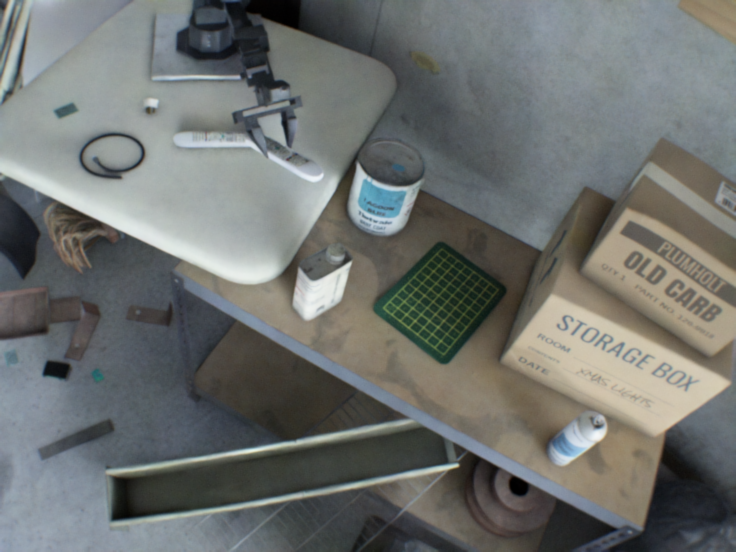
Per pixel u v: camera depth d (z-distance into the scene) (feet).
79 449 5.978
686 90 4.618
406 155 4.915
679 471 6.781
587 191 4.476
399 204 4.864
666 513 5.551
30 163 4.736
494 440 4.212
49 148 4.861
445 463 5.360
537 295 4.283
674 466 6.804
